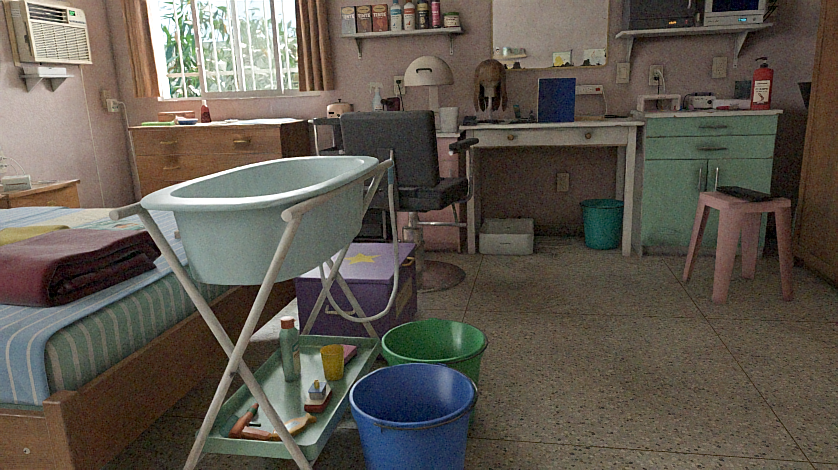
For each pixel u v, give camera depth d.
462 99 3.836
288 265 1.273
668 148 3.206
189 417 1.861
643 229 3.332
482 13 3.688
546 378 2.027
